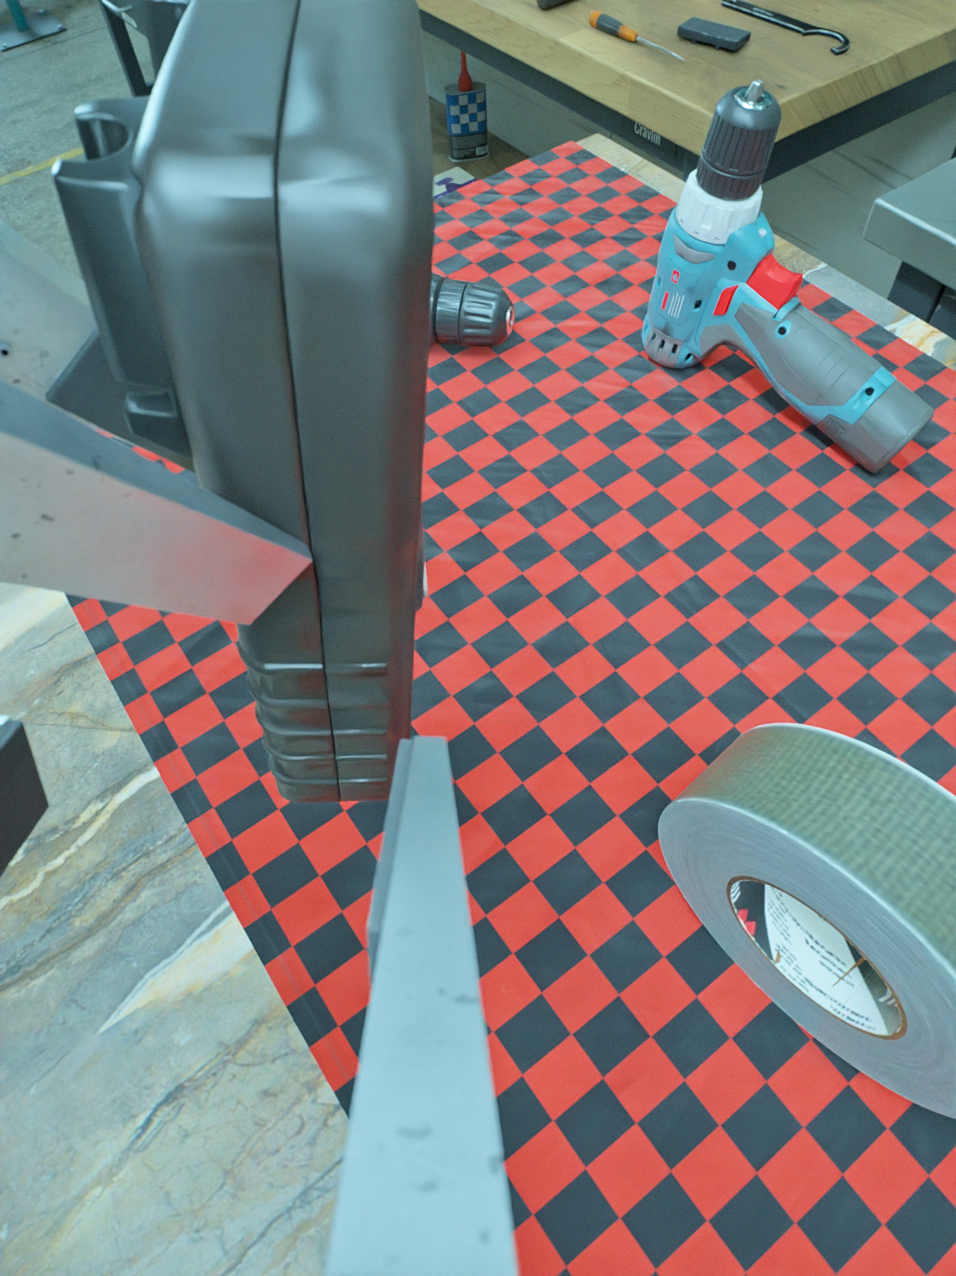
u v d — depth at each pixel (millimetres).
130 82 2416
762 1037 329
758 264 462
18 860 387
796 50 837
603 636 438
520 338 577
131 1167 315
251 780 403
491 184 691
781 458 502
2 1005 351
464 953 78
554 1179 306
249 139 94
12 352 130
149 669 441
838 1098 315
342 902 368
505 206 671
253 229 95
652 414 528
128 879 379
